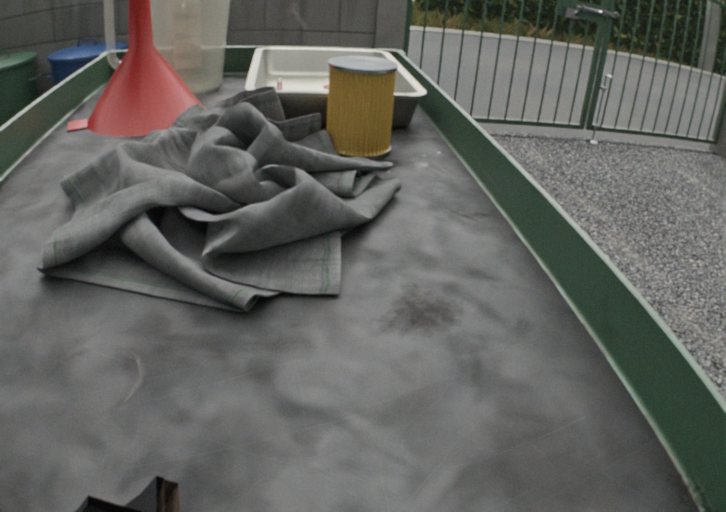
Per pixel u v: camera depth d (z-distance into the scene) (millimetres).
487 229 364
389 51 735
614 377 240
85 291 270
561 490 184
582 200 2488
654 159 3183
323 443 200
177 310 264
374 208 358
